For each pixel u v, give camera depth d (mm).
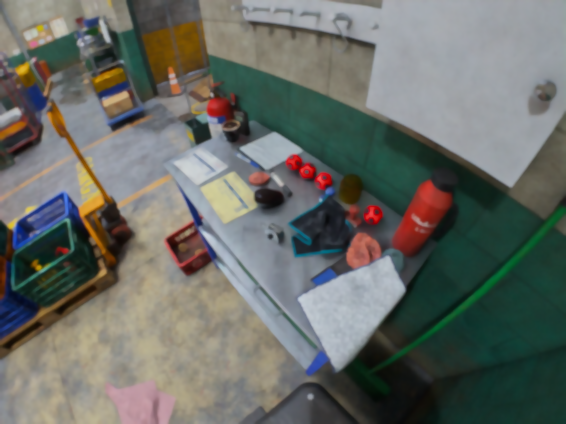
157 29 3542
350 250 679
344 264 686
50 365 1157
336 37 644
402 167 722
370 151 792
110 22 3093
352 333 555
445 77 366
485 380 718
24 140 2951
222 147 1076
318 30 674
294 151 1035
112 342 1317
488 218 558
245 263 700
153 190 2248
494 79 302
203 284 1622
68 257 1255
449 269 751
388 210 816
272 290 644
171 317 1459
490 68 298
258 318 1468
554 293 461
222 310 1502
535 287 505
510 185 360
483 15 262
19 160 2861
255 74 1045
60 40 6335
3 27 4831
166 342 1348
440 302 855
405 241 655
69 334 1316
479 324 730
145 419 1017
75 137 3122
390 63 434
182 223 1976
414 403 1074
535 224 453
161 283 1619
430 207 535
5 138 2728
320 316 581
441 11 305
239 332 1408
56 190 2321
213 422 1056
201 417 1071
